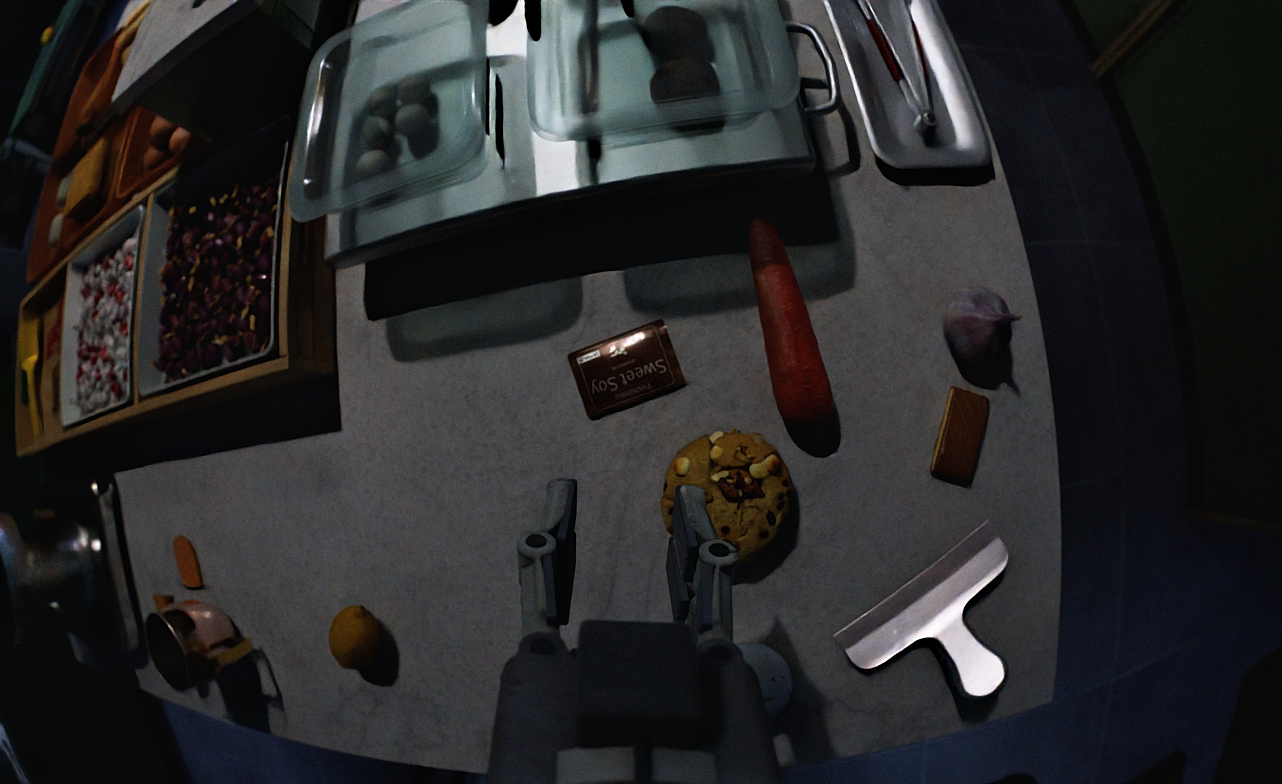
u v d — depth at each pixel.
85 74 0.485
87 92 0.507
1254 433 0.839
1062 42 1.176
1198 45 0.694
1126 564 1.147
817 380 0.377
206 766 1.368
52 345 0.469
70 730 0.881
